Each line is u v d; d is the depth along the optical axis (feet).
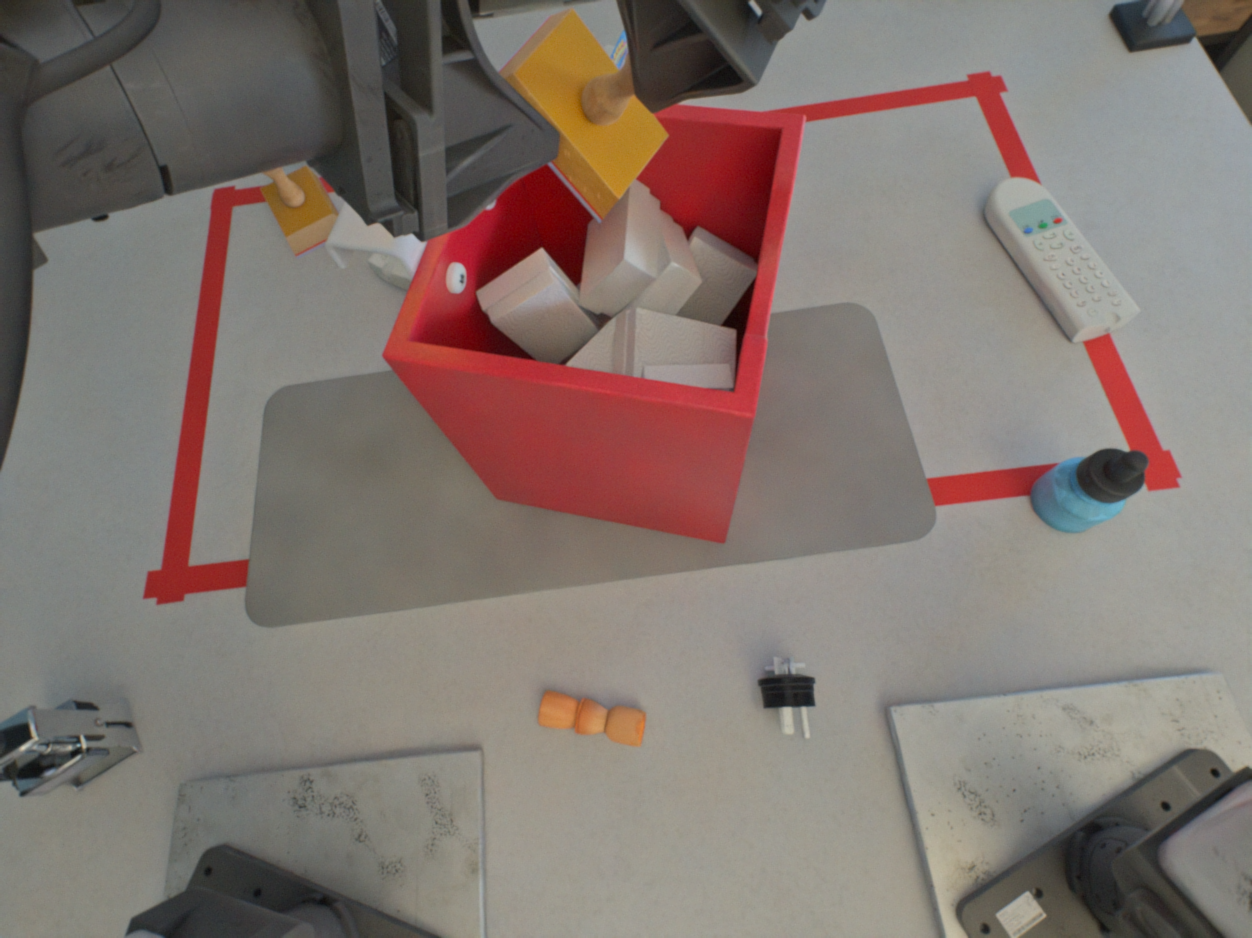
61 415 2.091
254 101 0.637
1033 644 1.590
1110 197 2.041
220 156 0.651
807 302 2.000
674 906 1.458
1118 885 1.218
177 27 0.586
